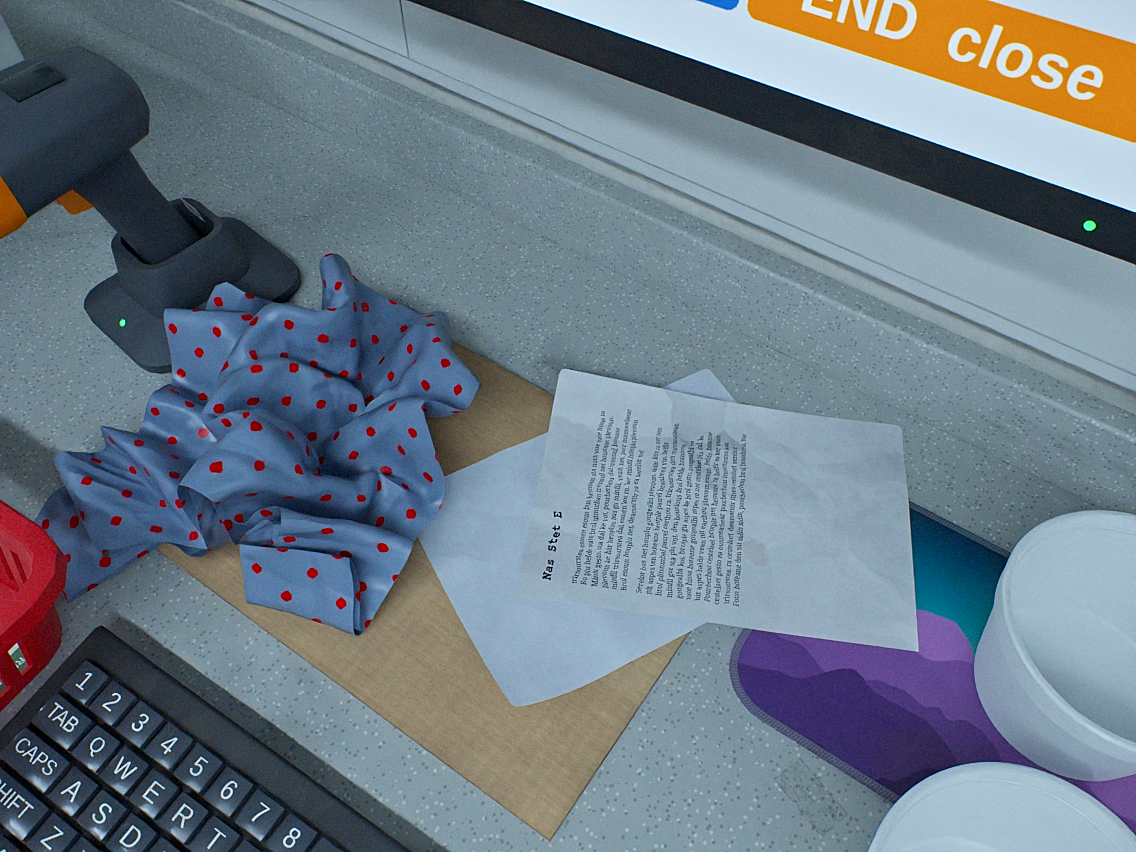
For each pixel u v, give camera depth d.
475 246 0.661
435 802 0.444
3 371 0.594
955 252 0.450
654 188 0.601
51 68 0.479
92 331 0.614
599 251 0.642
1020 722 0.434
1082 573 0.474
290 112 0.745
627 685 0.473
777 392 0.587
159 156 0.716
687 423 0.570
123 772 0.432
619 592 0.501
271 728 0.463
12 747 0.440
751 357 0.604
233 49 0.731
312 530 0.464
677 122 0.494
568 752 0.453
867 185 0.453
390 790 0.447
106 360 0.599
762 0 0.298
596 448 0.555
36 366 0.596
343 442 0.525
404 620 0.493
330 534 0.468
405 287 0.638
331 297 0.554
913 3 0.275
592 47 0.342
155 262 0.578
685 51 0.323
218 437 0.498
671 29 0.321
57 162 0.472
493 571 0.509
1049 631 0.485
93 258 0.652
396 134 0.684
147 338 0.589
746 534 0.522
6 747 0.441
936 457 0.559
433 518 0.512
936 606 0.500
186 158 0.715
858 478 0.547
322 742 0.460
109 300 0.606
